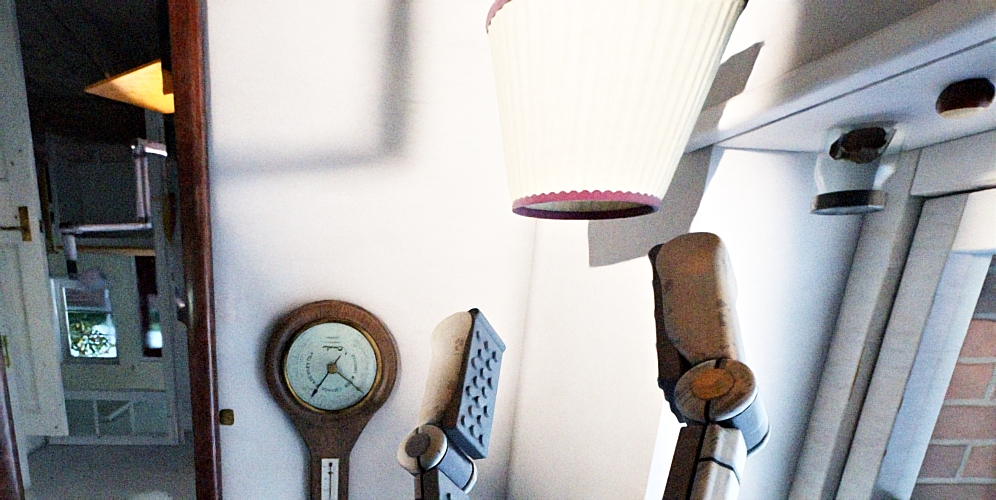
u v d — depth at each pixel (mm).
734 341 104
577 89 473
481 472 1210
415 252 1064
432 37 962
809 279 674
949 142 571
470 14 958
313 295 1070
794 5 518
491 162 1029
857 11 460
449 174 1029
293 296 1067
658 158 498
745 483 748
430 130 1005
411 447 135
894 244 626
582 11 449
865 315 656
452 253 1070
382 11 945
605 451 834
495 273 1089
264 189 1008
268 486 1174
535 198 530
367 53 961
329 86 970
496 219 1060
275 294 1063
